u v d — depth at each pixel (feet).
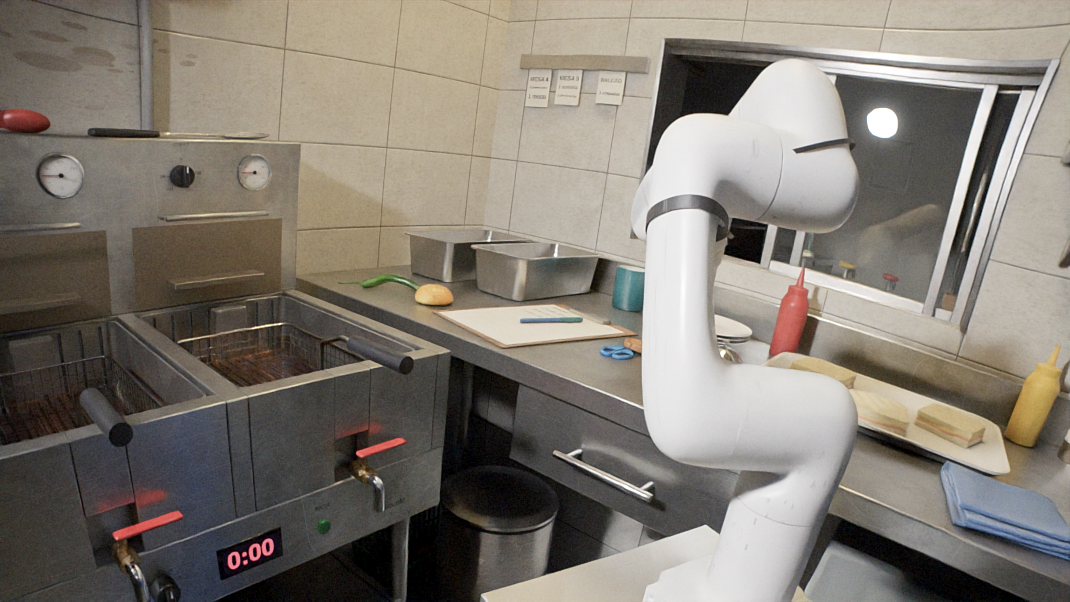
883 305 3.836
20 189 2.507
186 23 3.163
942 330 3.564
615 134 4.744
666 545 2.384
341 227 4.665
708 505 2.724
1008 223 3.148
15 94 2.689
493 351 3.285
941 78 3.243
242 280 3.528
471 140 5.338
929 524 2.067
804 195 1.434
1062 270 3.025
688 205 1.358
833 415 1.393
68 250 2.774
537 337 3.533
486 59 5.081
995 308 3.313
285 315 3.936
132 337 2.877
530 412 3.274
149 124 3.185
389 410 2.976
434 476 3.415
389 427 3.016
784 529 1.499
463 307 4.047
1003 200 3.111
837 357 4.011
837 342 3.986
